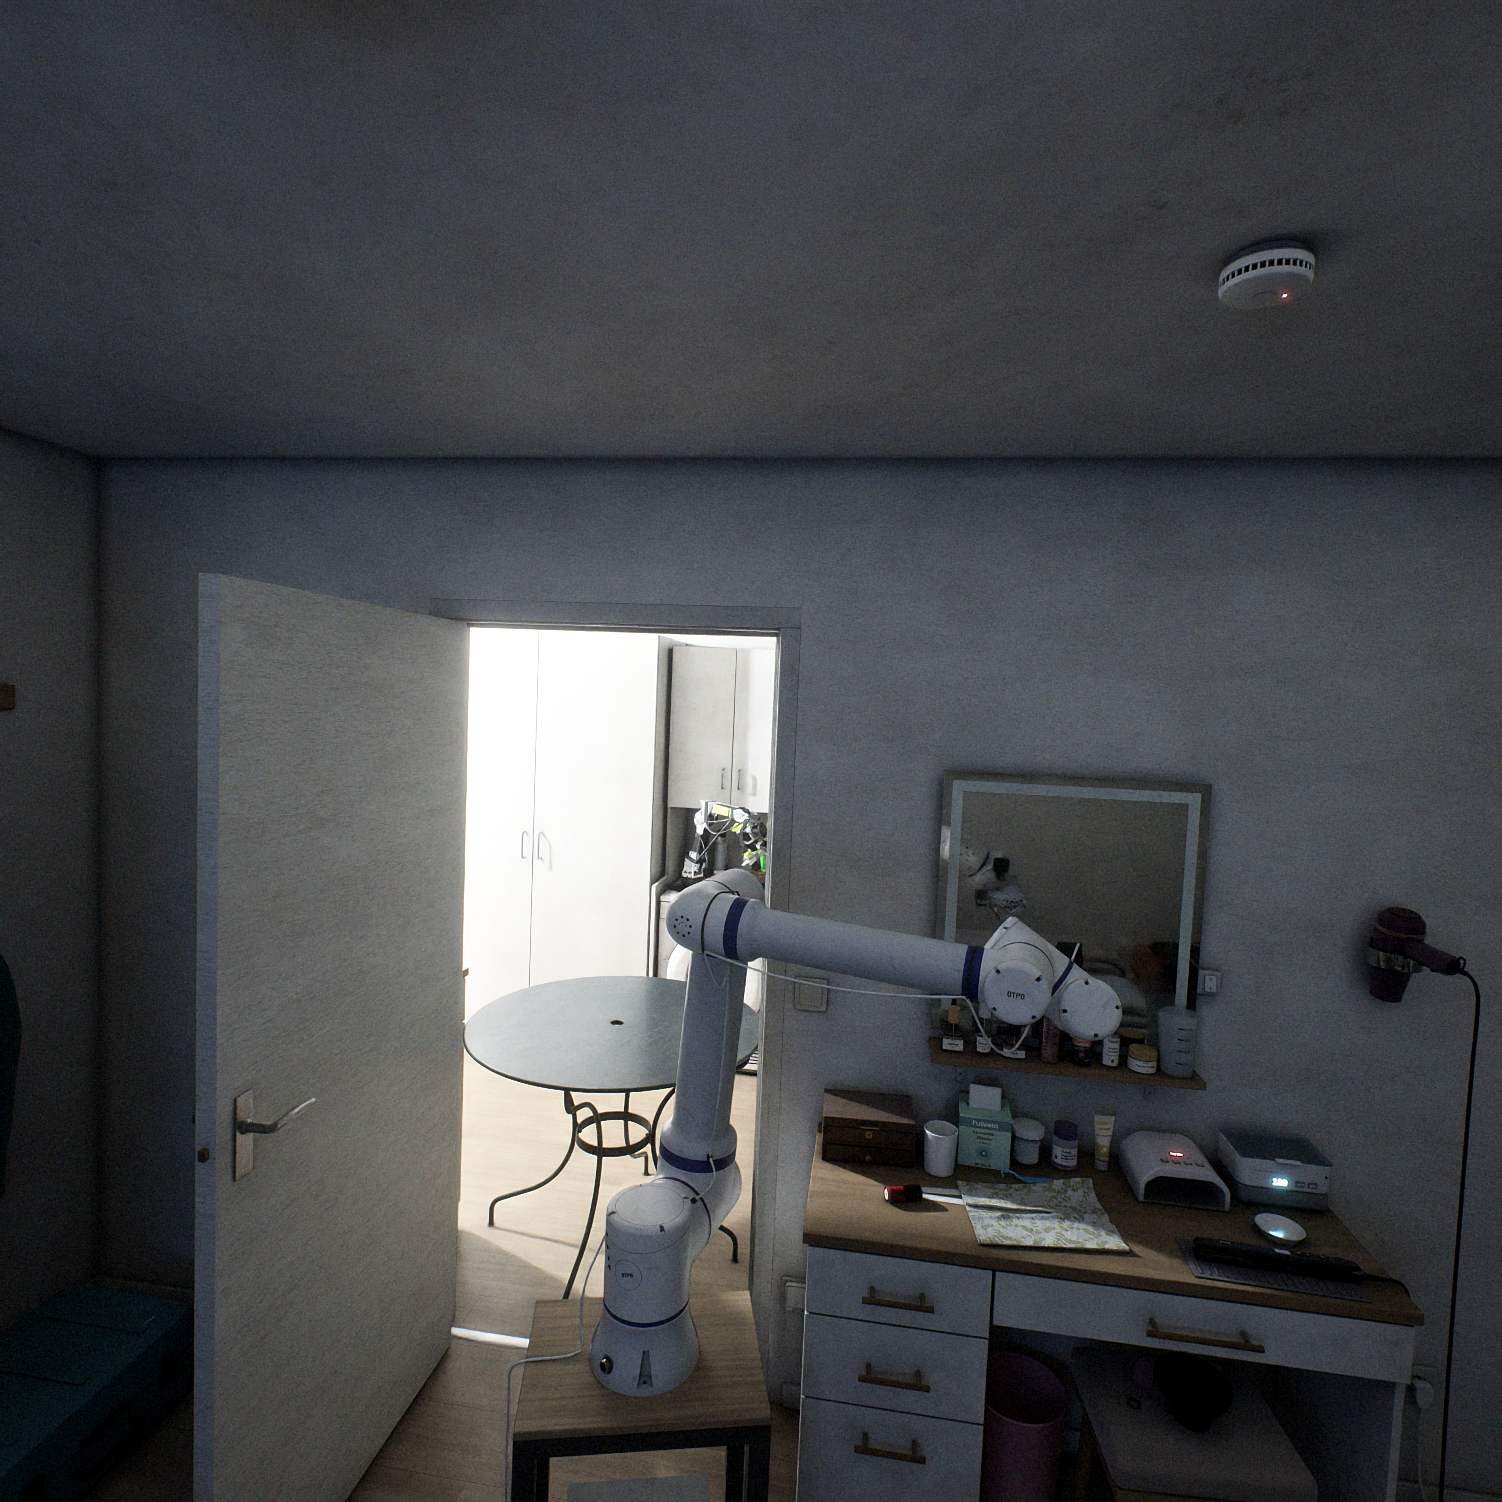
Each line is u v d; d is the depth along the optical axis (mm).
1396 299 1193
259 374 1671
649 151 936
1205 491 1968
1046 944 1474
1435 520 1901
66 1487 1842
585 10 746
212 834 1435
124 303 1376
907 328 1349
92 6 764
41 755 2264
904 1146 1961
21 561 2187
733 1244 2772
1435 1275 1976
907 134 891
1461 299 1186
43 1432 1799
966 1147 1982
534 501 2205
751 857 4075
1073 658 2028
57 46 815
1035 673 2043
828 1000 2155
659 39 775
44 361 1649
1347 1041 1980
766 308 1300
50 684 2279
